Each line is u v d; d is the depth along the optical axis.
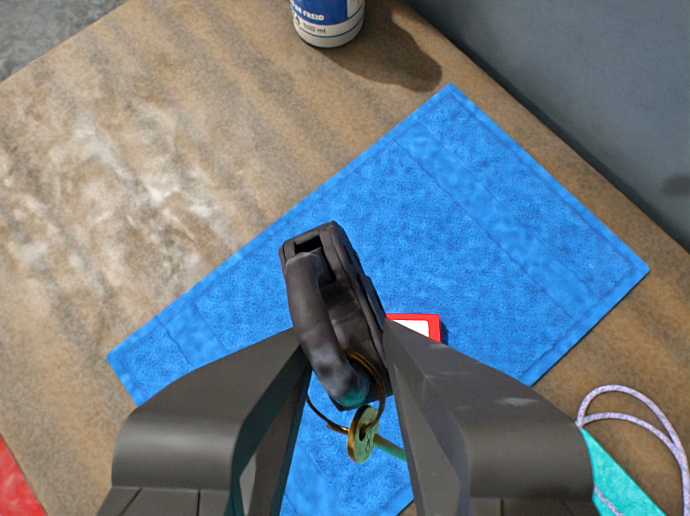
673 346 0.348
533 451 0.067
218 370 0.092
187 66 0.434
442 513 0.094
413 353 0.106
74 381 0.353
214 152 0.407
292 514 0.319
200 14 0.451
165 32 0.446
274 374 0.091
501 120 0.408
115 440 0.340
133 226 0.389
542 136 0.402
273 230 0.380
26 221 0.393
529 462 0.066
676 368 0.344
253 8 0.452
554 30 0.347
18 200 0.399
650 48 0.297
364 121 0.412
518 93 0.425
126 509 0.065
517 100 0.432
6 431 0.344
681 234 0.379
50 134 0.417
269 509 0.095
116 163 0.407
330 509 0.319
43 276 0.378
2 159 0.411
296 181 0.397
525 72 0.400
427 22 0.441
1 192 0.402
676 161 0.337
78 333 0.364
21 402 0.350
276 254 0.374
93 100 0.426
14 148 0.414
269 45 0.438
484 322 0.353
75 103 0.426
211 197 0.395
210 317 0.361
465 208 0.381
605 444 0.330
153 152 0.409
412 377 0.103
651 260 0.368
